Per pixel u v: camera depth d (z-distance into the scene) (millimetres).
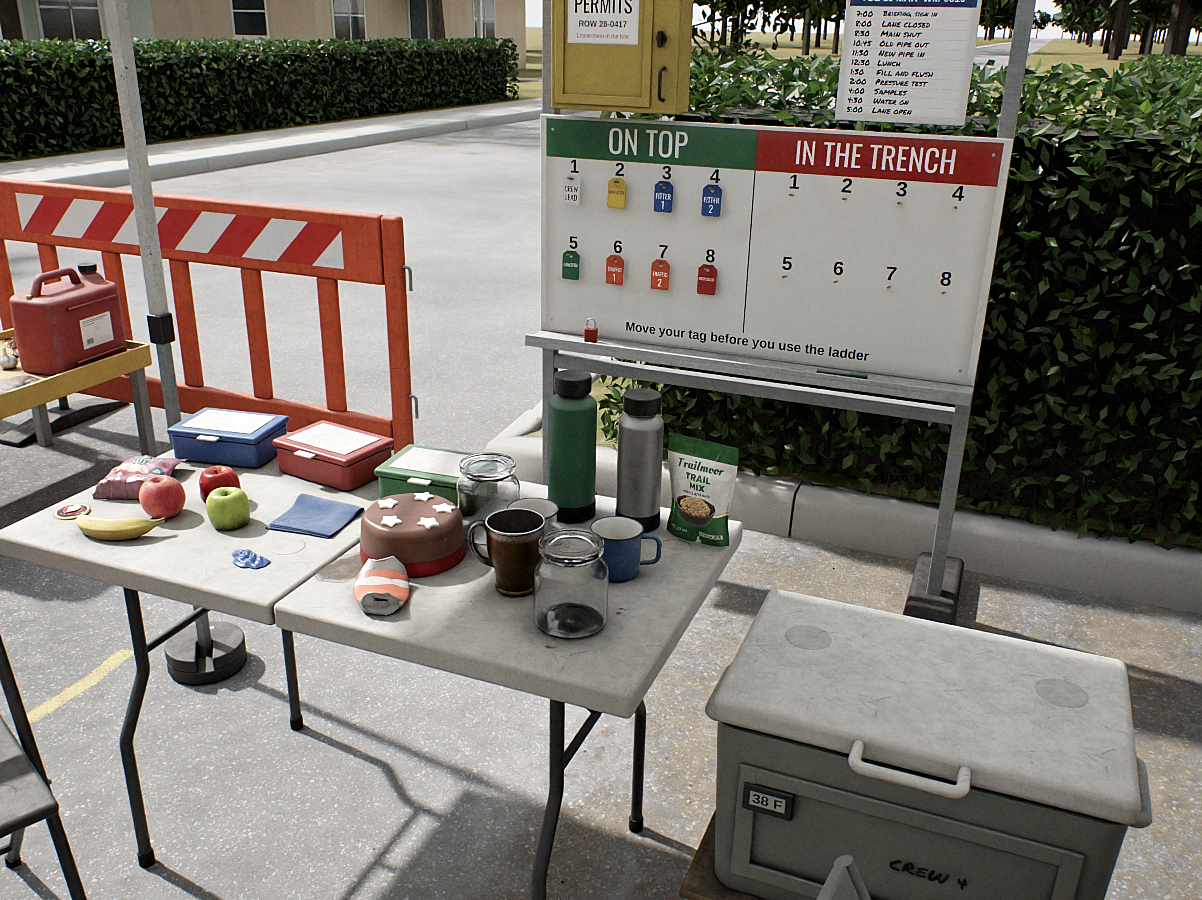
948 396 2753
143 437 3975
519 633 1603
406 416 3750
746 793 1662
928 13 2565
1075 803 1459
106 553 1817
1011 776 1484
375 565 1716
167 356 2480
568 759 1758
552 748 1705
